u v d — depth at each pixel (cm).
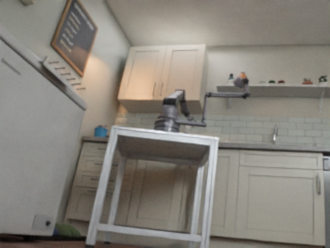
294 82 311.0
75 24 244.7
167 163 243.0
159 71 310.9
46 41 213.4
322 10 272.9
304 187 214.0
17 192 122.4
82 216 238.4
